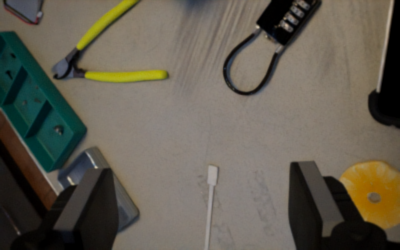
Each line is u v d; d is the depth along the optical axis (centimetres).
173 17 48.5
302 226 11.5
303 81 42.9
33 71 59.2
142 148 54.9
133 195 57.6
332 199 10.7
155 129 53.3
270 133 46.0
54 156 63.2
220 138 49.1
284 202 47.0
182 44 48.7
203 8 46.4
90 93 57.3
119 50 53.3
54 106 57.5
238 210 50.1
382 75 35.8
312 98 42.9
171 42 49.4
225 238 51.9
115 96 55.2
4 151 201.2
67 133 60.6
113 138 57.0
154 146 53.9
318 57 41.6
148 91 52.5
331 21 40.2
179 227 55.0
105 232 12.3
